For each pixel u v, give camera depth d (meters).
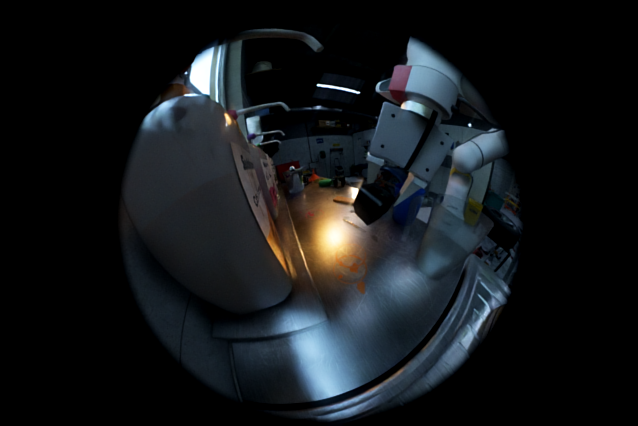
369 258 0.221
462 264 0.116
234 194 0.059
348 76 1.409
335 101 3.039
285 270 0.126
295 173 0.626
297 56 0.651
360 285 0.174
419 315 0.093
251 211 0.080
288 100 2.545
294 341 0.102
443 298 0.092
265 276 0.089
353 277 0.191
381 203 0.155
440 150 0.083
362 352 0.077
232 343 0.077
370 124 3.718
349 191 0.591
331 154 4.272
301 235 0.325
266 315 0.105
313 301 0.122
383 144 0.129
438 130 0.067
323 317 0.102
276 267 0.105
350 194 0.551
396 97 0.076
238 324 0.086
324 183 0.708
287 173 0.616
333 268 0.216
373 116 3.287
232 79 0.259
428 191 2.121
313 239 0.303
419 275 0.152
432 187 1.964
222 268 0.060
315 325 0.097
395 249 0.224
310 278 0.154
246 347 0.079
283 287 0.114
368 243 0.259
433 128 0.070
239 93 0.386
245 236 0.070
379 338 0.088
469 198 0.985
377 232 0.286
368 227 0.311
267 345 0.091
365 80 1.528
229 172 0.054
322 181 0.711
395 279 0.165
